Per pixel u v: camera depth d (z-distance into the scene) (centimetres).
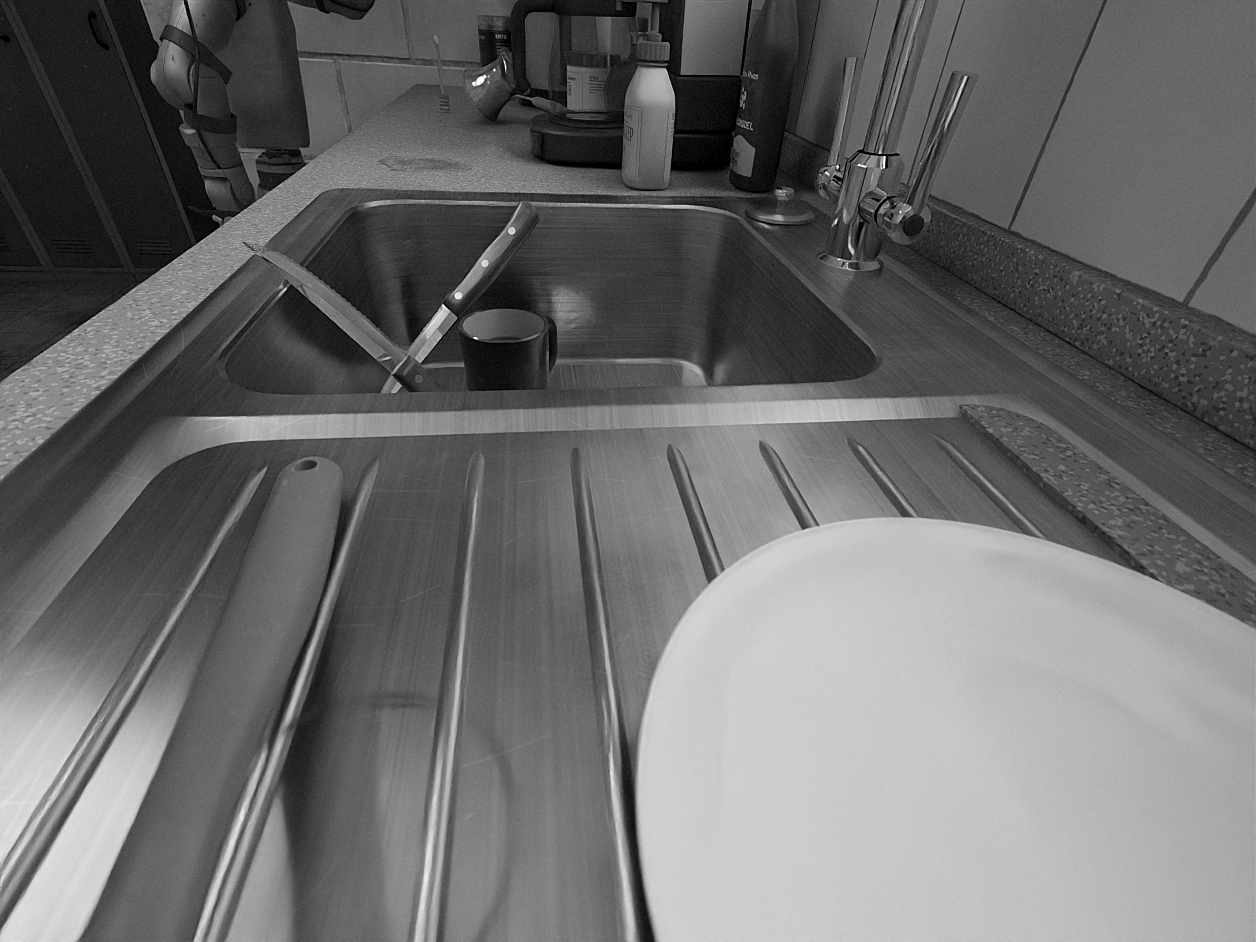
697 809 14.1
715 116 76.1
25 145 241.0
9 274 267.1
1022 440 30.1
